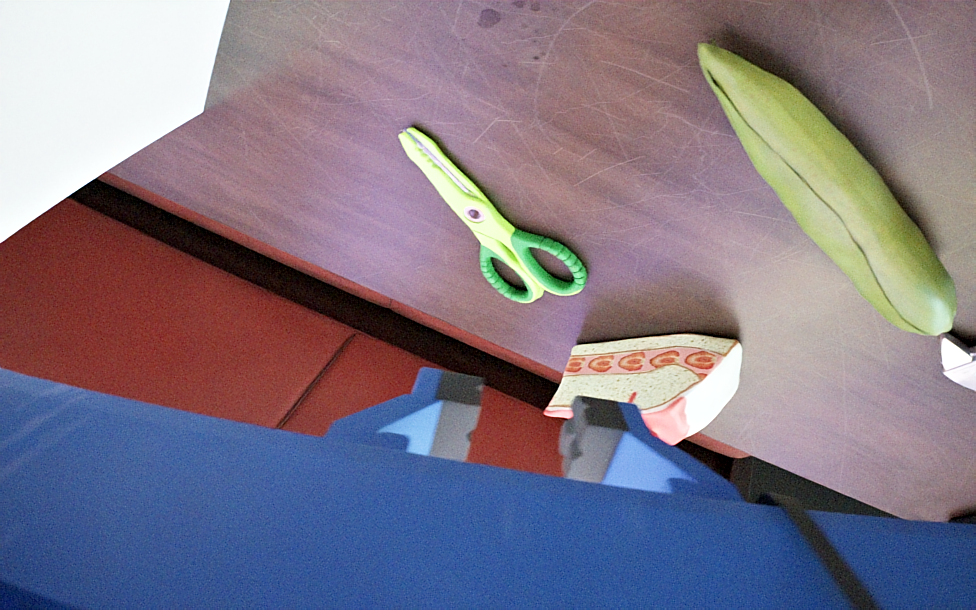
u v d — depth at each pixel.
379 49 0.237
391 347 0.900
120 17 0.184
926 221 0.213
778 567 0.066
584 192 0.265
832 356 0.297
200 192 0.378
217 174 0.353
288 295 0.955
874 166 0.203
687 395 0.288
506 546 0.062
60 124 0.202
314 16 0.233
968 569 0.070
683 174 0.238
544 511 0.070
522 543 0.063
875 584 0.065
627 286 0.309
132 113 0.244
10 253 0.778
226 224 0.400
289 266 0.965
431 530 0.062
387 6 0.218
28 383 0.072
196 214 0.921
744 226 0.249
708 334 0.319
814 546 0.068
